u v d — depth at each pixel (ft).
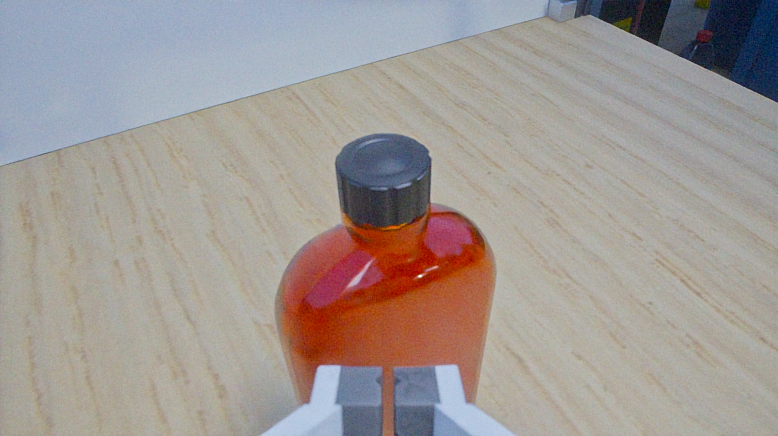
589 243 1.448
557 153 1.755
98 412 1.111
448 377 0.386
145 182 1.684
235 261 1.424
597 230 1.485
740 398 1.105
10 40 1.572
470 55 2.290
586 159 1.728
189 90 1.936
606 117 1.911
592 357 1.187
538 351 1.201
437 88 2.085
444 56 2.288
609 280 1.350
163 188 1.659
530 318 1.269
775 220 1.500
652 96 2.014
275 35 1.975
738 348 1.195
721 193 1.591
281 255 1.437
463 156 1.752
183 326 1.271
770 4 2.958
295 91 2.090
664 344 1.207
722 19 5.661
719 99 1.991
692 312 1.271
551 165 1.708
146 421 1.095
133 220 1.552
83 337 1.251
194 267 1.411
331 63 2.161
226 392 1.141
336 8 2.031
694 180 1.639
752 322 1.246
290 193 1.629
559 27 2.489
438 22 2.300
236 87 2.020
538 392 1.127
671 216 1.521
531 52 2.302
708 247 1.428
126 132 1.900
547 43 2.365
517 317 1.272
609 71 2.165
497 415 1.091
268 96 2.065
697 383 1.133
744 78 3.209
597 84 2.087
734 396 1.109
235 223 1.534
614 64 2.209
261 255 1.439
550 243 1.451
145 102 1.882
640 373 1.155
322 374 0.389
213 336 1.248
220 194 1.632
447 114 1.944
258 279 1.376
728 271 1.364
